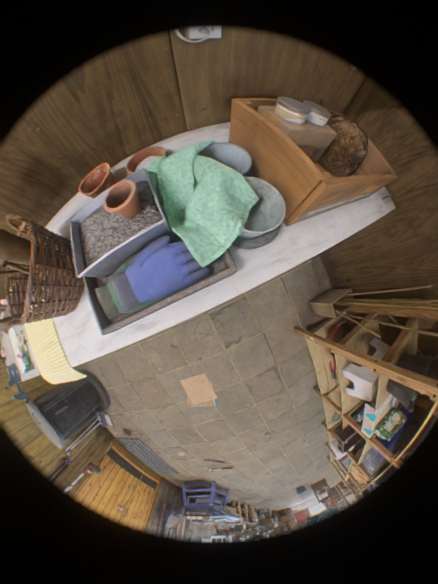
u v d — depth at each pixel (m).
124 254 0.288
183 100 0.250
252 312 1.303
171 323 0.359
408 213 0.316
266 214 0.357
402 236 0.418
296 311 1.304
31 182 0.172
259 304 1.307
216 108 0.319
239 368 1.276
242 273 0.365
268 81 0.196
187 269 0.314
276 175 0.281
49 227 0.377
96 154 0.296
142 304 0.330
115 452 0.985
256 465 1.175
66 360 0.344
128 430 1.206
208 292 0.363
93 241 0.277
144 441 1.207
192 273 0.321
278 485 1.096
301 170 0.208
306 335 1.069
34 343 0.345
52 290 0.239
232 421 1.239
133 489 0.552
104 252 0.272
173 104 0.255
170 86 0.179
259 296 1.311
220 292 0.363
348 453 0.513
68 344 0.353
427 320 0.300
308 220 0.374
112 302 0.319
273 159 0.254
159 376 1.270
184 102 0.260
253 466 1.174
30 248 0.178
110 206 0.225
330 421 1.038
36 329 0.350
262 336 1.292
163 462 1.159
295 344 1.287
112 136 0.270
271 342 1.289
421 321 0.354
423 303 0.282
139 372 1.271
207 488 1.023
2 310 0.314
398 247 0.473
